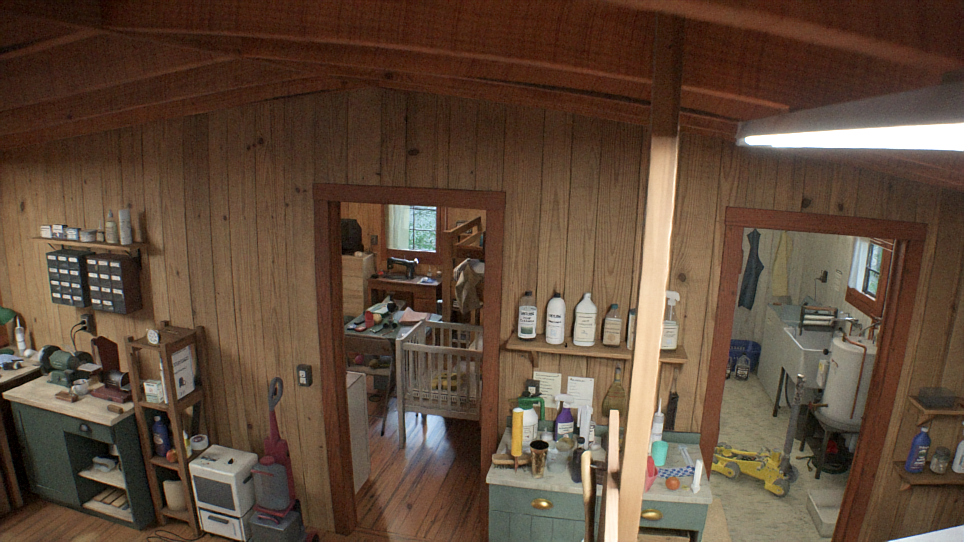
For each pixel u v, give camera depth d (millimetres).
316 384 3016
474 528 3366
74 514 2937
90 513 2958
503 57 843
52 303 3210
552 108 2214
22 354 3196
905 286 2506
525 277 2751
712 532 3380
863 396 3847
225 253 2945
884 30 351
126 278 2946
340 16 859
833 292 5208
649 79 822
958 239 2446
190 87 1899
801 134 722
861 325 4417
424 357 4661
